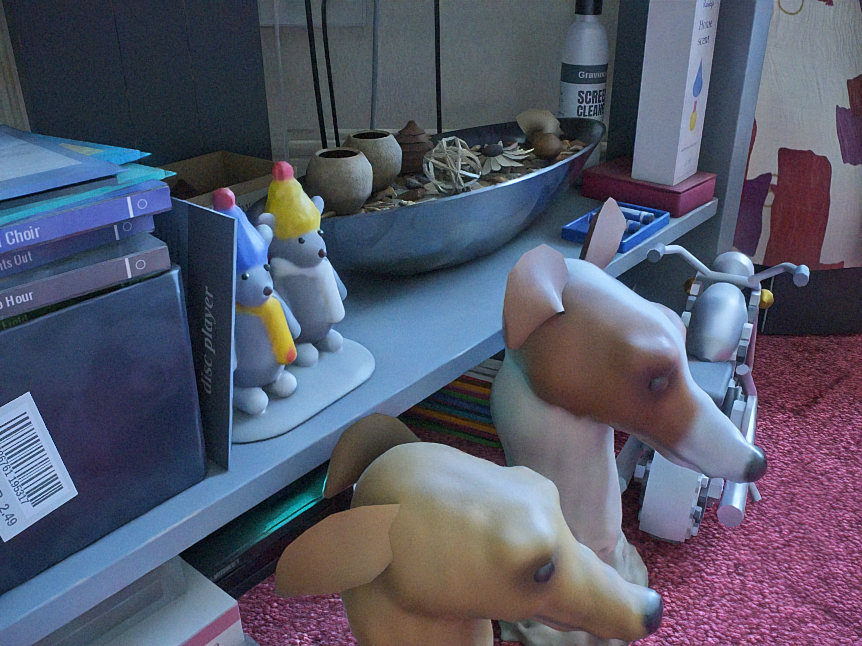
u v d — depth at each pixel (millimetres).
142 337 304
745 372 637
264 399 385
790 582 540
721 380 552
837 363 815
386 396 419
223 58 683
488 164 584
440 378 452
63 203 276
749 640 496
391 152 526
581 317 401
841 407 739
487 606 322
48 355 276
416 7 1025
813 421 719
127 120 631
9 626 280
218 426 359
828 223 766
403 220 483
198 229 340
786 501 618
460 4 1020
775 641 494
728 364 583
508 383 445
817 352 837
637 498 624
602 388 404
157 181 302
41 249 276
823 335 872
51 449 288
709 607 521
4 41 1066
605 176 705
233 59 691
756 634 500
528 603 325
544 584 323
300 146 1099
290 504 560
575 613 335
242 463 367
